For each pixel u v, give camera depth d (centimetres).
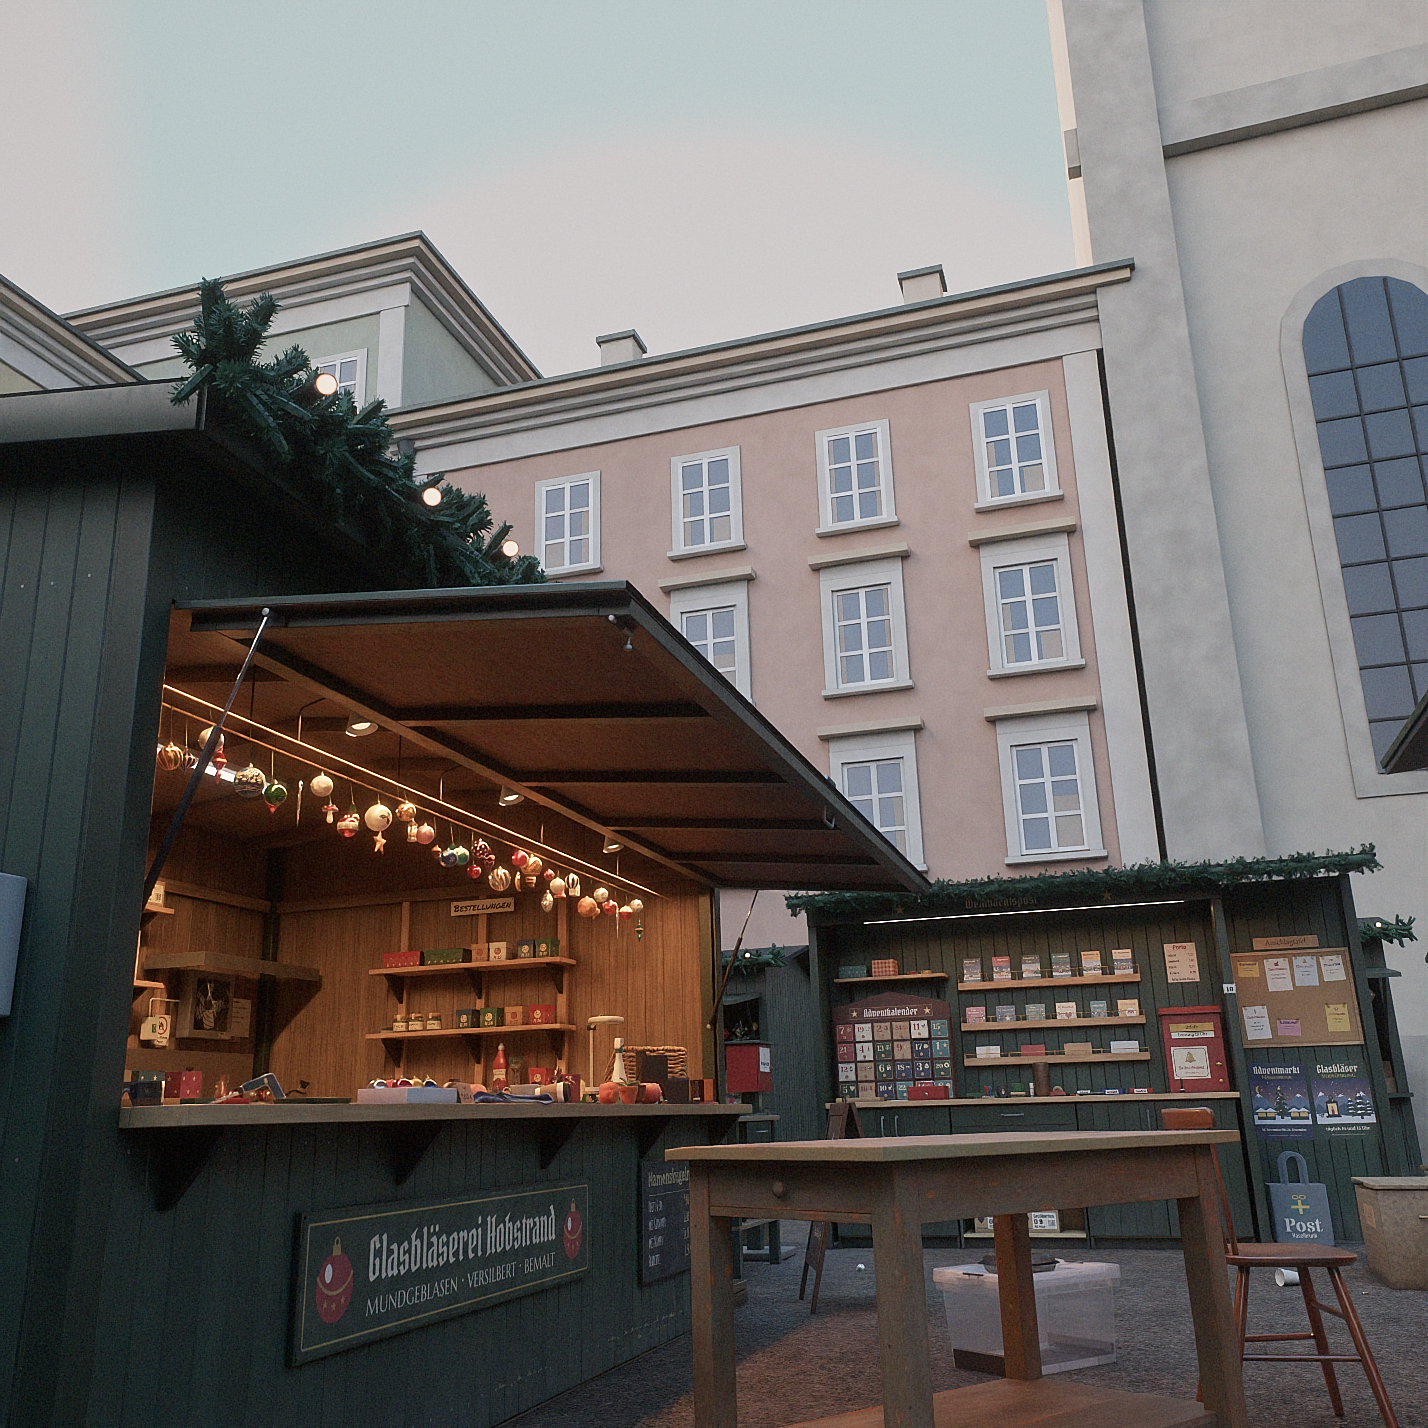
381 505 326.7
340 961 711.8
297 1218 311.2
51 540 298.6
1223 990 861.9
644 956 660.6
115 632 285.0
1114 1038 912.0
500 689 338.1
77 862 272.6
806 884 628.0
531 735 383.8
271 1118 281.9
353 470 306.9
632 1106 476.6
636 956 661.9
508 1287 402.4
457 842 709.7
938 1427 305.4
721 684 319.6
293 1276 307.6
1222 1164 825.4
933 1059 925.0
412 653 313.0
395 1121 363.3
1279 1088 873.7
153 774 281.6
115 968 265.1
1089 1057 906.8
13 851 278.0
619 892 673.8
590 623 271.0
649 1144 519.9
